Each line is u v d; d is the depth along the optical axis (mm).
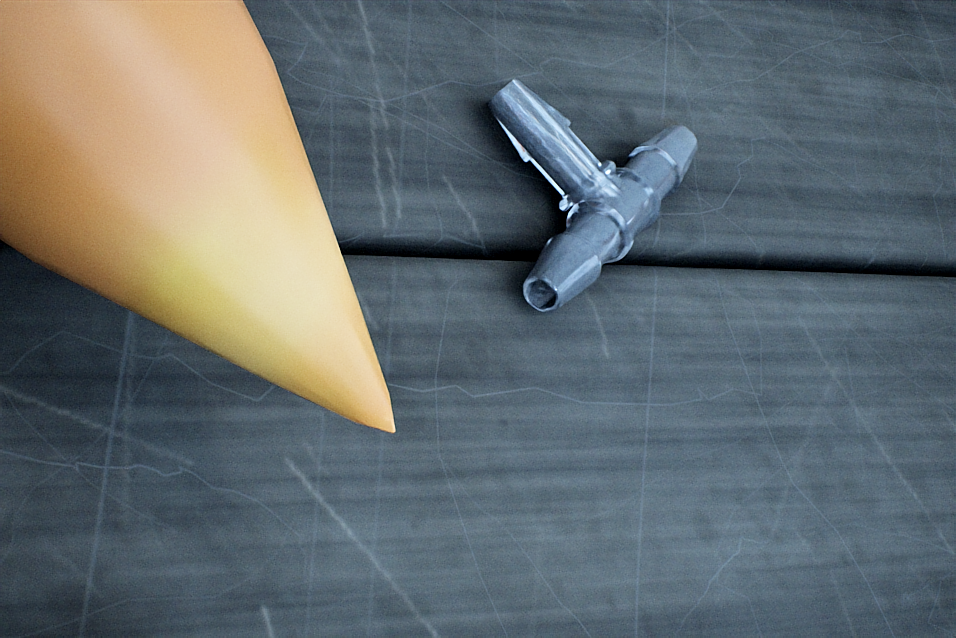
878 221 378
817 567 337
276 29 324
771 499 337
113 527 276
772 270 361
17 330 280
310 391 262
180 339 293
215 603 279
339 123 323
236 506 286
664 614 317
